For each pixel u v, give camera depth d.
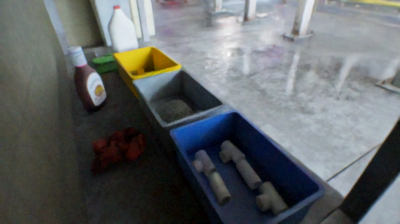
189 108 0.766
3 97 0.381
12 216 0.285
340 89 1.337
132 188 0.533
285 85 1.382
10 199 0.294
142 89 0.806
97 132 0.709
